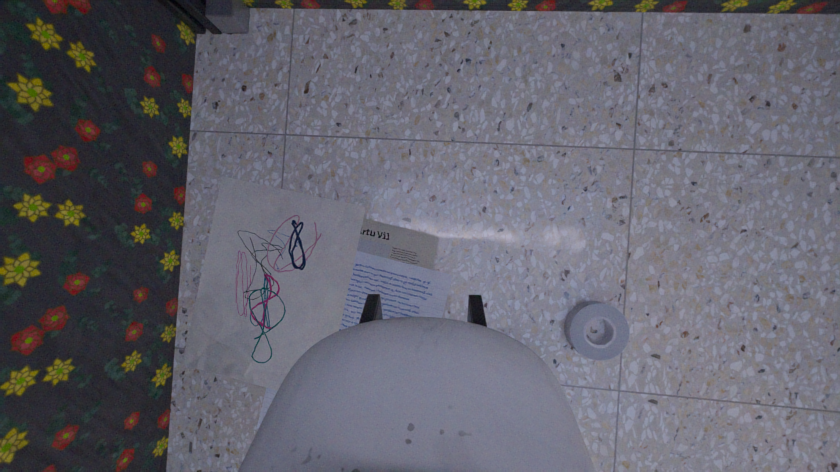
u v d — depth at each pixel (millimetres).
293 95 457
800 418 403
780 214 407
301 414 61
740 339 409
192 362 464
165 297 445
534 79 432
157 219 425
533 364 74
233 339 460
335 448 52
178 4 419
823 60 405
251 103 462
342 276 447
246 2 452
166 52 422
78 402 345
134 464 415
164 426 458
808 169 405
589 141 426
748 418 407
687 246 415
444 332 74
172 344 462
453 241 438
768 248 408
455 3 428
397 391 60
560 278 427
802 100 406
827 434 400
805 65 407
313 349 80
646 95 421
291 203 455
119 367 387
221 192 463
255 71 462
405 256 442
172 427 466
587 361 423
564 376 425
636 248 420
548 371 77
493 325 433
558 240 427
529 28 433
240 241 460
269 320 455
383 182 446
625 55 423
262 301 457
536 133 431
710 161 414
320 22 455
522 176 432
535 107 432
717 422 410
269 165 459
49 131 305
